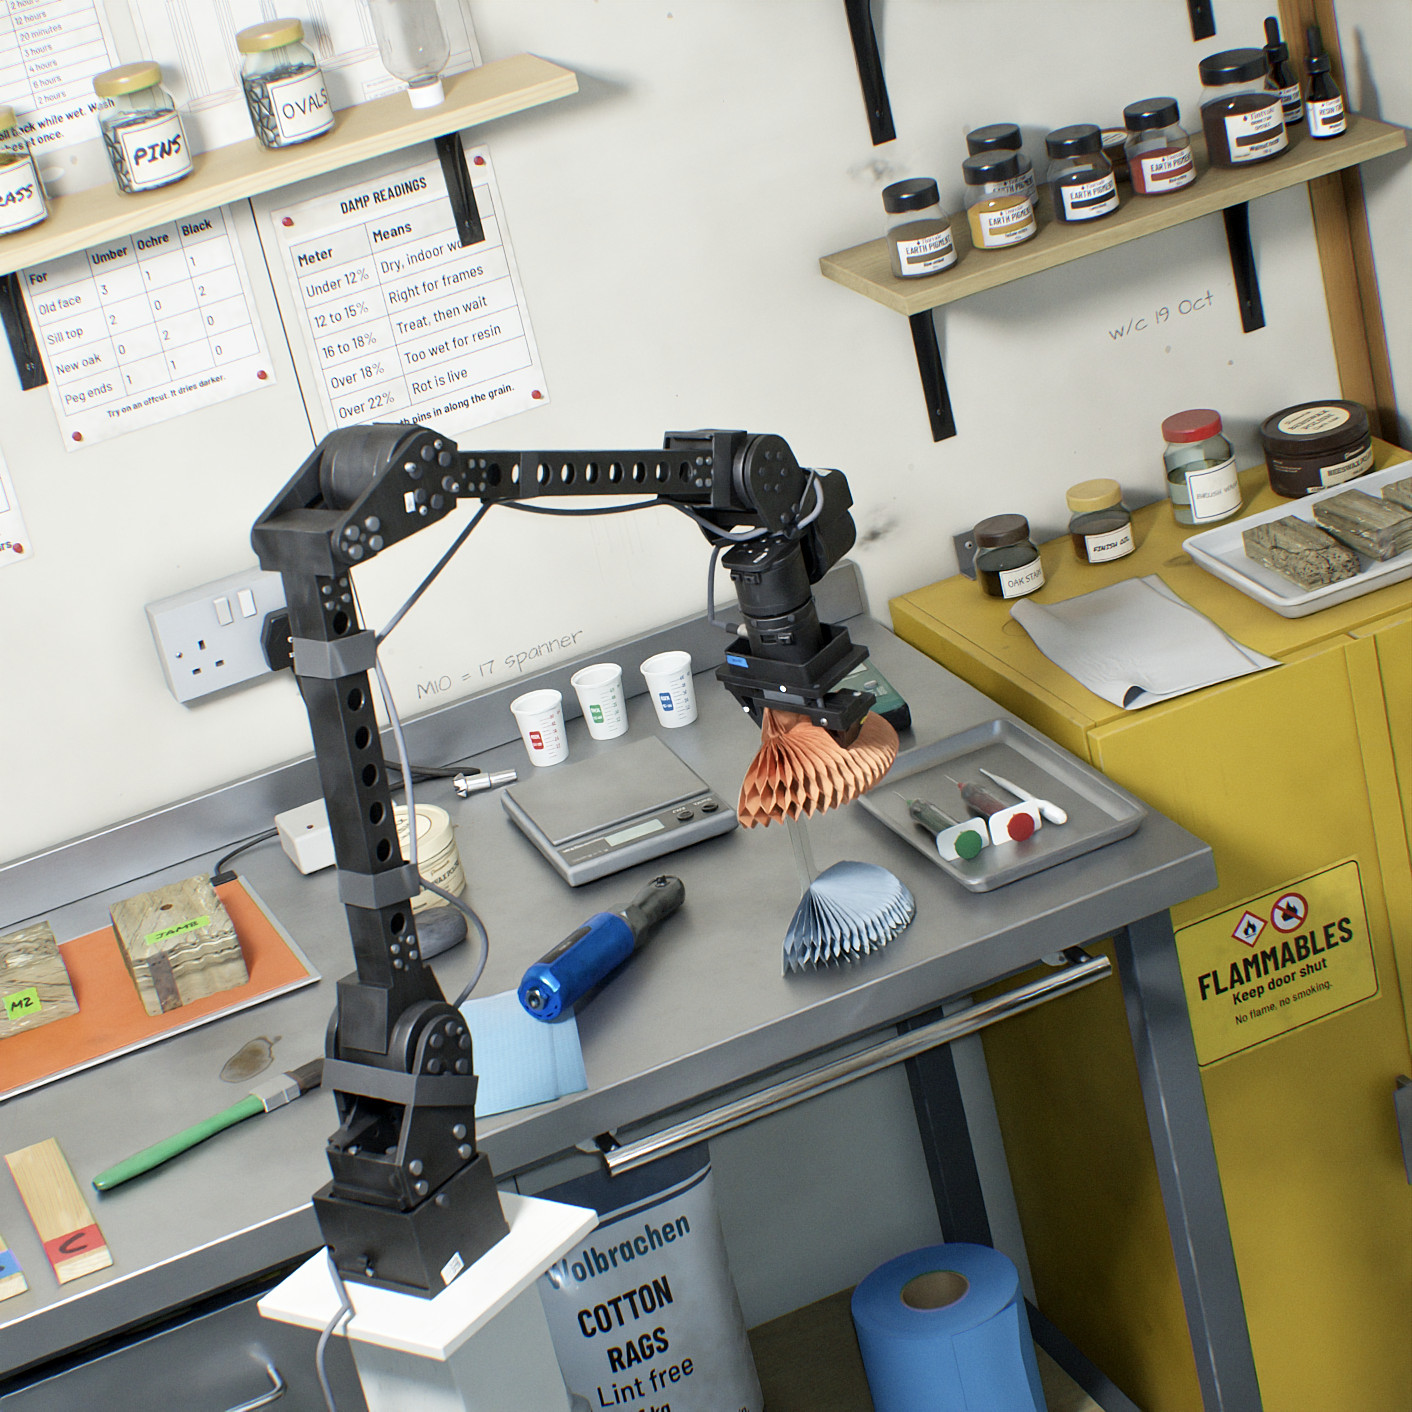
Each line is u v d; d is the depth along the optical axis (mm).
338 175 3340
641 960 3063
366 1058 2582
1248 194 3461
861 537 3640
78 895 3427
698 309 3507
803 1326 3787
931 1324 3388
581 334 3470
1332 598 3401
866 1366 3444
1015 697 3422
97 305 3291
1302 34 3658
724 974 3007
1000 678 3442
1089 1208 3710
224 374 3352
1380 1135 3515
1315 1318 3549
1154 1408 3728
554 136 3405
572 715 3561
